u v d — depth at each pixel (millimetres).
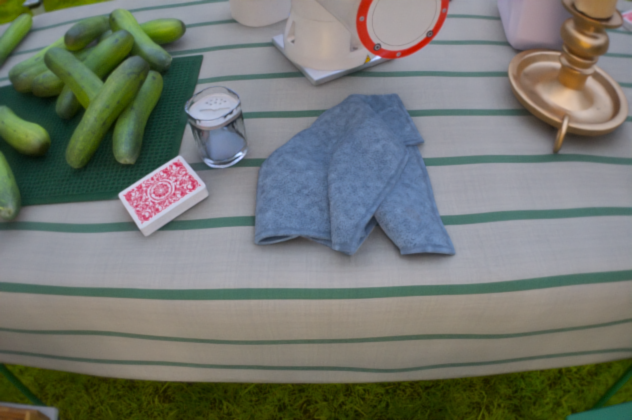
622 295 476
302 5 641
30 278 502
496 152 592
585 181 556
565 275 473
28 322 534
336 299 485
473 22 795
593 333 546
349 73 705
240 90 693
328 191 528
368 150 553
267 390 1175
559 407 1071
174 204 539
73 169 610
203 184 553
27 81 707
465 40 757
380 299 485
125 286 495
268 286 488
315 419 1126
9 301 506
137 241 532
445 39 759
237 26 812
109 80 583
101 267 507
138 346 588
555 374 1143
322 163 573
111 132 651
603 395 988
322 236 510
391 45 526
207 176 590
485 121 629
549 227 514
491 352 575
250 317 500
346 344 554
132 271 502
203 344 560
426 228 502
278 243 520
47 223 557
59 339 577
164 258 513
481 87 676
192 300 492
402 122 622
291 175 546
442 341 551
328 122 607
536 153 589
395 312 496
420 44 541
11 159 635
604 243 492
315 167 557
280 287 487
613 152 586
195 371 637
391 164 547
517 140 605
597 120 602
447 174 572
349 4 483
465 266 487
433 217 525
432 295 482
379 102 647
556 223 518
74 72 620
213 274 497
